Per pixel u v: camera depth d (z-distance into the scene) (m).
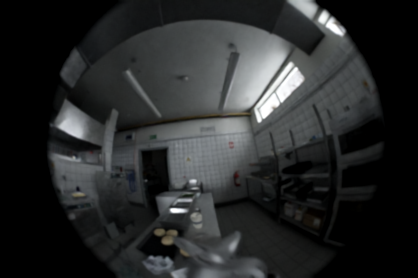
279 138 2.062
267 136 2.556
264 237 0.915
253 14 0.364
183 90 2.020
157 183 5.421
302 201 0.824
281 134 1.978
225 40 0.980
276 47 0.989
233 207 2.440
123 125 2.724
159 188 5.059
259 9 0.275
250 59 1.354
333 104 0.626
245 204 2.486
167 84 1.718
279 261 0.319
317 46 0.415
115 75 0.921
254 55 1.254
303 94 1.165
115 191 1.016
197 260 0.051
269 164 2.336
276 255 0.445
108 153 1.507
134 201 2.267
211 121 3.320
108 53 0.430
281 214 1.198
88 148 1.390
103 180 0.936
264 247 0.688
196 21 0.610
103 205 0.762
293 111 1.512
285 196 1.192
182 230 0.500
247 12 0.352
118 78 1.026
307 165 1.083
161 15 0.280
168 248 0.286
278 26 0.432
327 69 0.496
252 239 0.957
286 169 1.230
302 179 1.337
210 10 0.351
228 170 2.954
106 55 0.430
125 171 2.499
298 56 0.907
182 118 2.971
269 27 0.490
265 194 2.456
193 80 1.784
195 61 1.335
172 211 0.830
